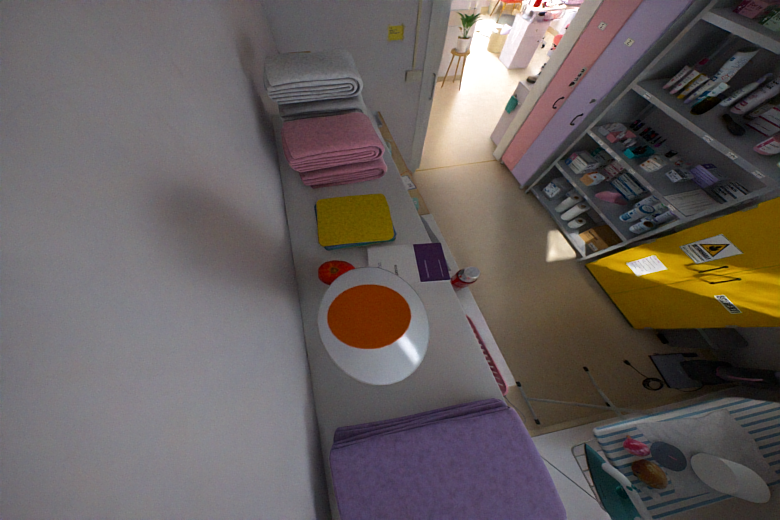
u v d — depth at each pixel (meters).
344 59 0.476
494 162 2.905
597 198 1.994
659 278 1.668
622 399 1.762
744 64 1.216
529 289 2.155
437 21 1.448
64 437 0.092
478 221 2.500
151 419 0.125
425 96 1.907
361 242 0.450
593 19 1.561
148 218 0.161
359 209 0.475
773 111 1.216
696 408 0.996
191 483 0.136
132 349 0.126
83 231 0.120
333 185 0.537
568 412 1.724
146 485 0.114
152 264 0.153
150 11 0.236
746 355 1.674
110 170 0.144
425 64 1.674
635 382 1.813
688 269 1.503
